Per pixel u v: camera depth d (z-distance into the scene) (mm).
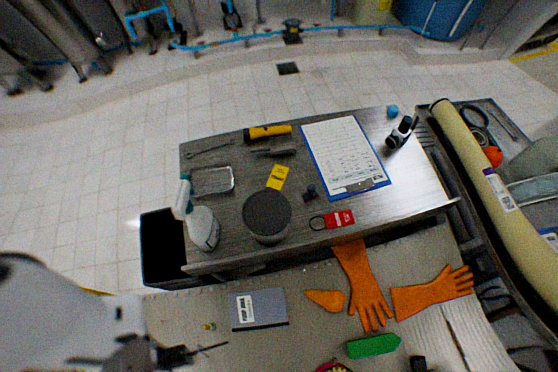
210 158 927
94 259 1599
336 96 2225
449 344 673
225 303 769
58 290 236
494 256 719
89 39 2047
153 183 1873
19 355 215
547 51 2611
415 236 848
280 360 685
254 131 922
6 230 1711
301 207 834
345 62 2462
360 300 751
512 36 2421
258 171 897
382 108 1024
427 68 2467
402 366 655
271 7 2809
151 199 1812
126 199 1817
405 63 2489
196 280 931
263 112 2150
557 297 598
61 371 664
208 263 699
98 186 1878
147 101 2296
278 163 909
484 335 679
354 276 785
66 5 1845
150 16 2204
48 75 2419
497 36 2541
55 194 1856
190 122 2131
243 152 934
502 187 723
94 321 267
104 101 2303
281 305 754
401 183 864
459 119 860
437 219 1123
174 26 2309
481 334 680
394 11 2819
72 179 1921
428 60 2441
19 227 1720
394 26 2395
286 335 722
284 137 919
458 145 848
